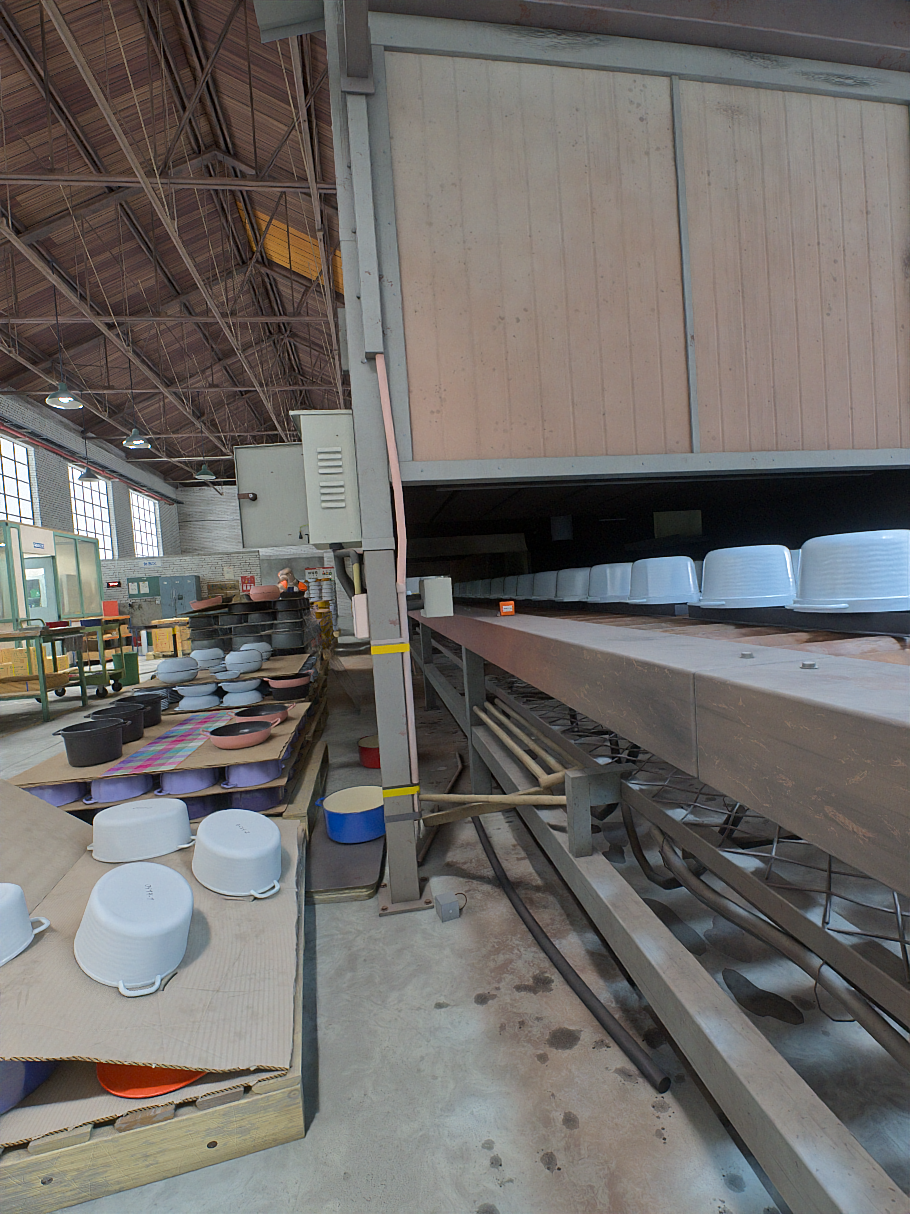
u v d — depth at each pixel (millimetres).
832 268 1848
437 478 1627
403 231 1608
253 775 2117
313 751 2929
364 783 2775
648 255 1734
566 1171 871
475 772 2325
